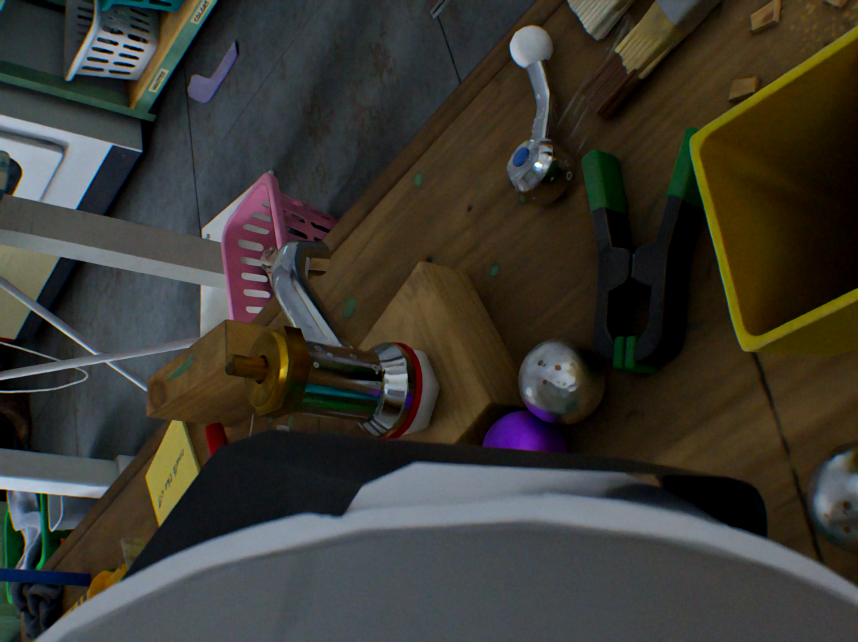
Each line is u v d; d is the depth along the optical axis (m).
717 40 0.469
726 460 0.428
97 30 3.385
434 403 0.542
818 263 0.371
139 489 0.954
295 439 0.059
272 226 2.529
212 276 2.845
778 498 0.403
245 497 0.054
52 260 4.113
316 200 2.617
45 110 3.523
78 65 3.466
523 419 0.490
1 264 4.053
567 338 0.487
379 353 0.536
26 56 3.609
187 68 3.574
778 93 0.333
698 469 0.440
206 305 3.040
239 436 0.799
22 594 1.139
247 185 2.975
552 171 0.522
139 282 3.586
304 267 0.575
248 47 3.156
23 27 3.681
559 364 0.470
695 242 0.462
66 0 3.802
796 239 0.371
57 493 3.084
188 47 3.608
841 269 0.375
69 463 3.076
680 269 0.457
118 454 3.492
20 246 2.567
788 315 0.347
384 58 2.463
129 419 3.453
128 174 3.900
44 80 3.492
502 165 0.587
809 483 0.355
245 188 2.983
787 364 0.411
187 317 3.175
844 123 0.349
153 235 2.734
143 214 3.674
